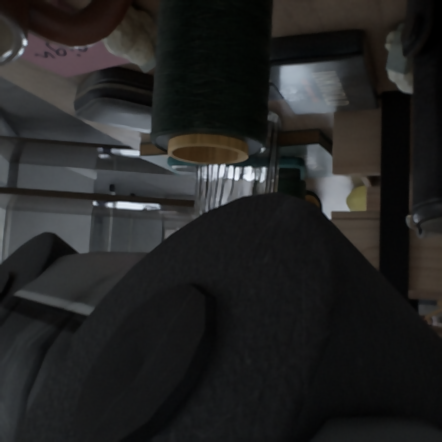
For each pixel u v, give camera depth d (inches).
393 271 18.21
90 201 120.58
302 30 15.25
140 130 21.30
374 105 18.09
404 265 18.12
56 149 125.62
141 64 14.72
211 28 9.90
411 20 10.80
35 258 2.53
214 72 9.80
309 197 35.88
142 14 14.49
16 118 127.34
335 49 15.07
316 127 23.36
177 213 130.53
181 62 9.96
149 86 18.73
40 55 16.75
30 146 124.27
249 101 9.97
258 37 10.23
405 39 10.87
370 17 14.38
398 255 18.22
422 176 10.58
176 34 10.11
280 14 14.48
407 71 14.45
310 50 15.30
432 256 18.11
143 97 18.77
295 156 25.47
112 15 8.82
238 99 9.85
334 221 19.28
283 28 15.20
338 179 32.47
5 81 105.26
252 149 10.79
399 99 18.90
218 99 9.74
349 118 19.61
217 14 9.93
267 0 10.52
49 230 156.42
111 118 20.03
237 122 9.80
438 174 10.18
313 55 15.26
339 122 19.70
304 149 24.26
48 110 120.56
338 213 19.28
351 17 14.43
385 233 18.45
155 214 133.92
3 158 145.18
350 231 19.06
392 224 18.42
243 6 10.07
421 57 10.95
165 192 205.16
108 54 16.43
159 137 10.34
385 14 14.20
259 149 10.76
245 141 10.28
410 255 18.33
